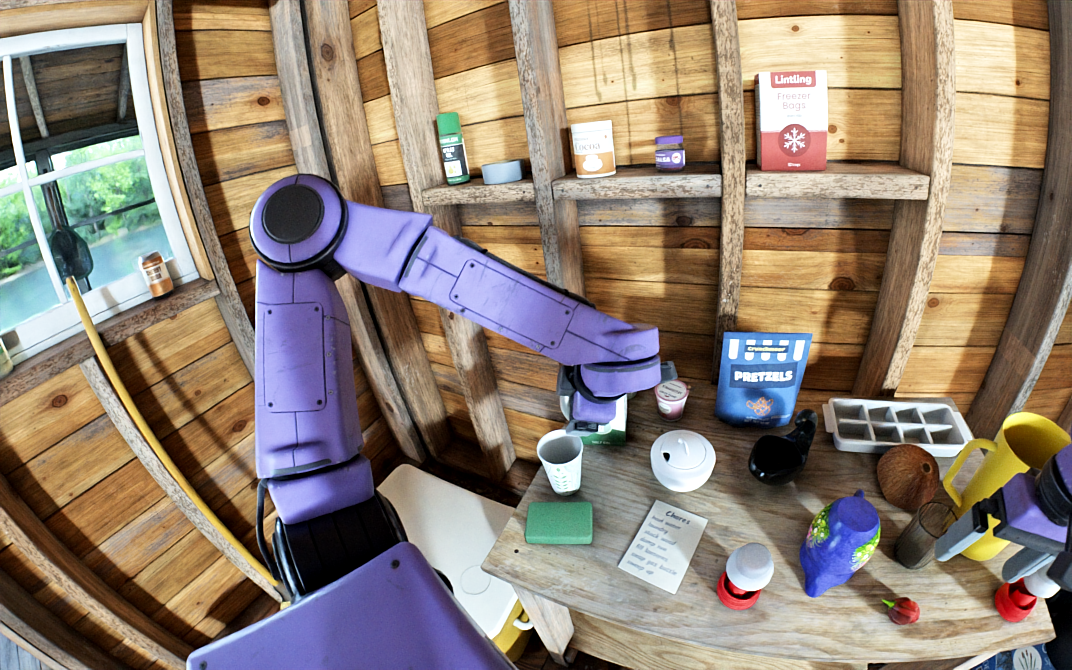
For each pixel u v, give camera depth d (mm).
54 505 355
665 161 724
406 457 1540
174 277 756
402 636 122
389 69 889
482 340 1274
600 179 756
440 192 955
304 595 163
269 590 764
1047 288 403
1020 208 465
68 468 423
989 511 165
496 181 882
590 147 763
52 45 387
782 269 782
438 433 1548
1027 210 456
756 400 619
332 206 288
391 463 1509
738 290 702
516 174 887
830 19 563
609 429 659
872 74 562
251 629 109
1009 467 225
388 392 1367
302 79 987
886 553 327
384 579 152
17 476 290
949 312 612
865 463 486
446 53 967
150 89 647
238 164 943
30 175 39532
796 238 746
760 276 811
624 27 753
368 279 316
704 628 326
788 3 590
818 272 745
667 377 416
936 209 477
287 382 241
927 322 646
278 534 193
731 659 563
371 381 1402
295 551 182
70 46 436
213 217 880
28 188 395
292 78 993
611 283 998
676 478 519
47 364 383
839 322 754
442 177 1069
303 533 196
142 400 656
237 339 889
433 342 1447
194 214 736
